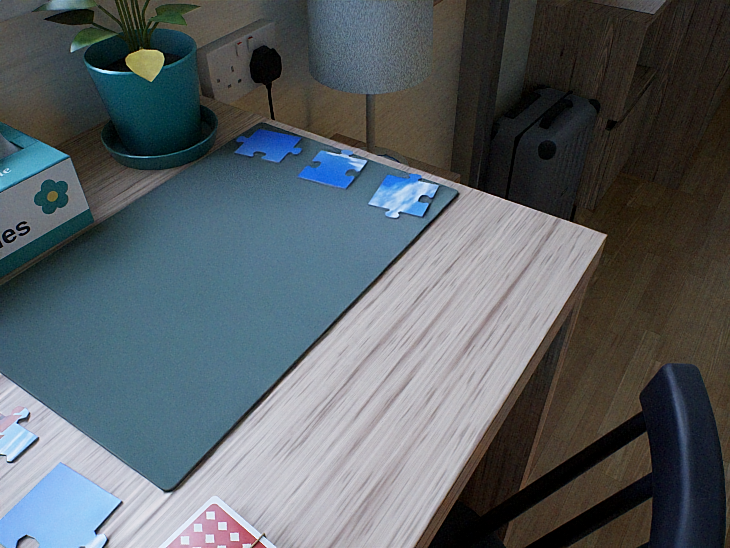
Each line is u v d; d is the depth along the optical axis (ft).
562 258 1.970
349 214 2.127
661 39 7.224
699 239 7.570
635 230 7.709
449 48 5.121
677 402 1.733
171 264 1.947
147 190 2.265
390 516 1.354
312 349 1.704
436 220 2.119
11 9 2.076
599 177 7.124
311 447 1.481
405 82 3.135
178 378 1.619
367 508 1.368
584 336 6.442
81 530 1.329
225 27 3.019
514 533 4.932
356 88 3.112
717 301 6.794
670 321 6.584
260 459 1.459
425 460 1.453
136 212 2.146
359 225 2.082
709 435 1.647
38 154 1.962
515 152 6.065
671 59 7.454
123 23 2.171
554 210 6.726
